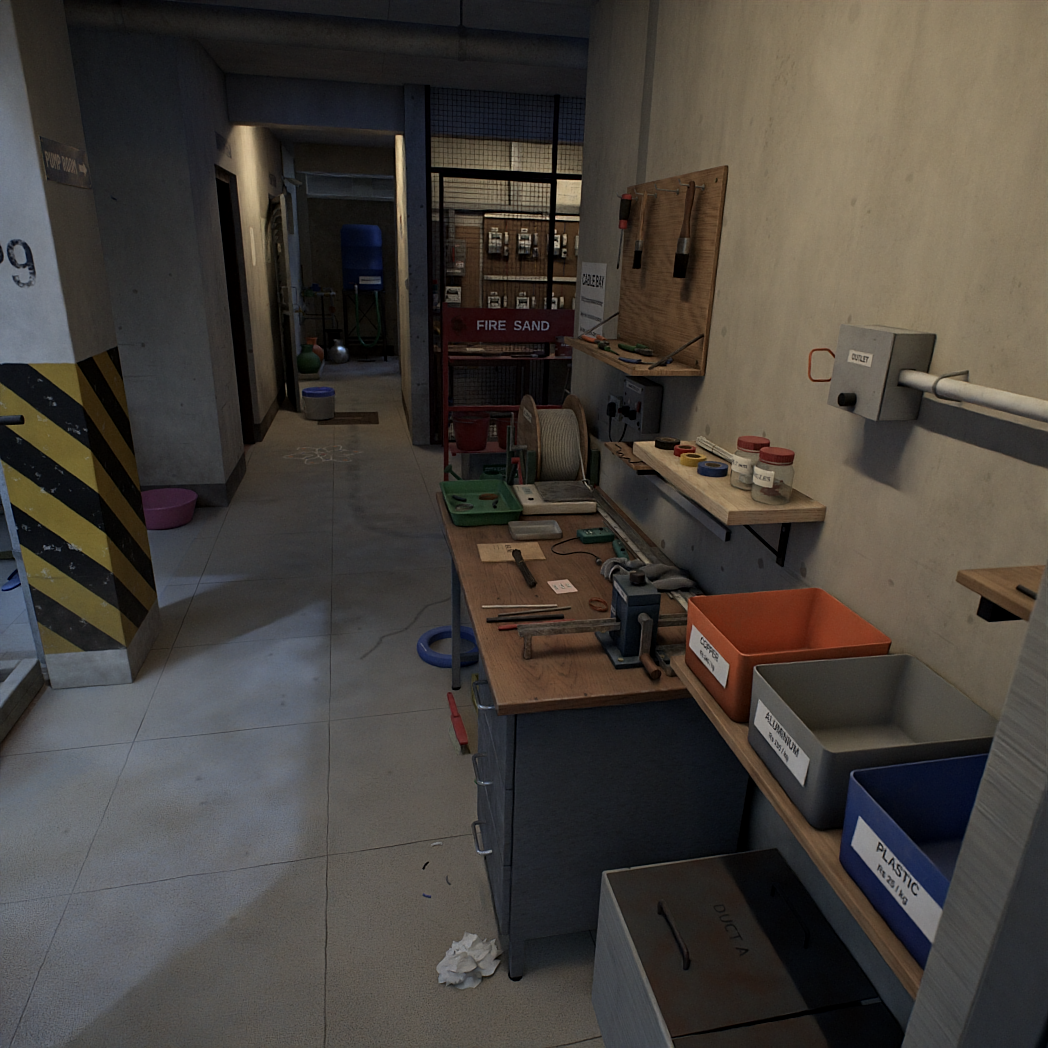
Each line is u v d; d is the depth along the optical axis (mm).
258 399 6173
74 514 2550
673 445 1750
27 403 2402
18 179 2189
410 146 5526
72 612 2667
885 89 1186
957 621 1084
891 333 1088
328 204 10569
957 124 1046
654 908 1446
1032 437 948
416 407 6211
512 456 3099
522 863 1583
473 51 2834
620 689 1454
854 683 1152
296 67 5001
